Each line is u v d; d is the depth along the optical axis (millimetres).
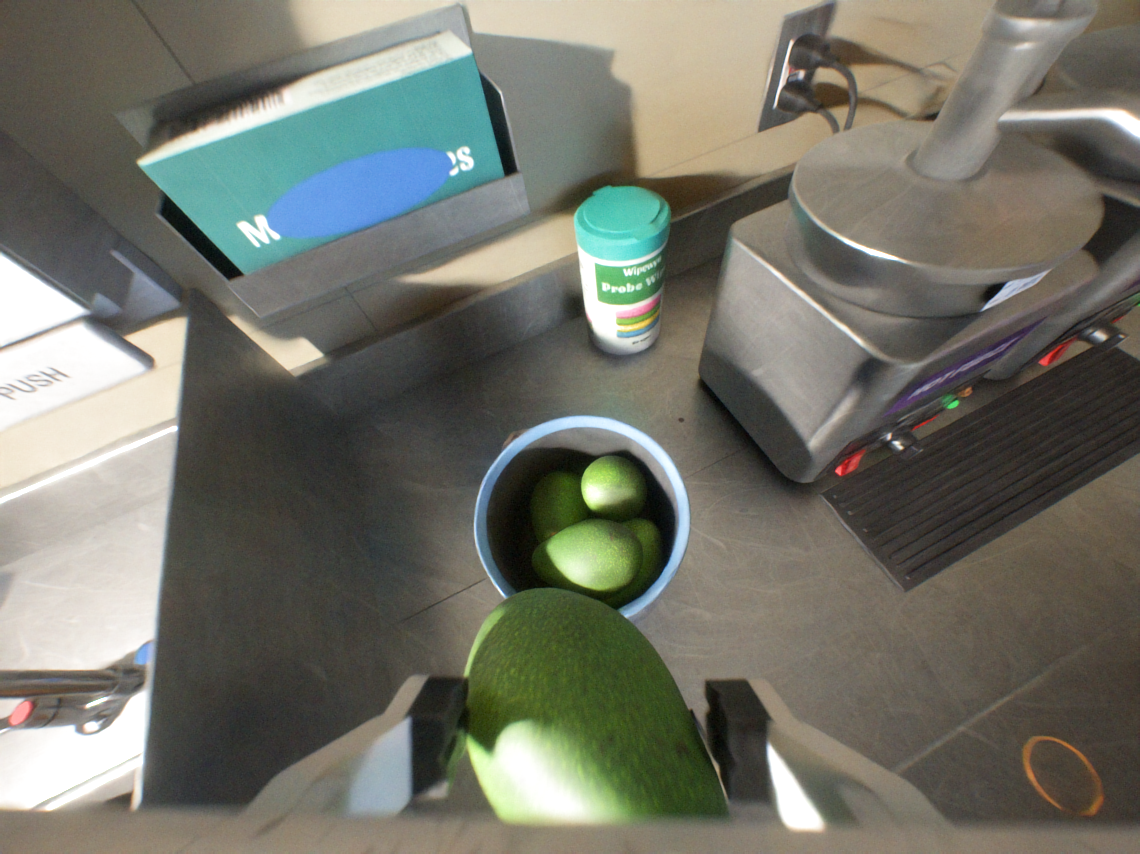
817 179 303
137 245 356
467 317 537
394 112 305
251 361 416
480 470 510
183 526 257
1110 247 338
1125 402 445
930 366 275
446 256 485
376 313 502
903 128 323
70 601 488
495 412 554
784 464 432
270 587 304
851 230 271
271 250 339
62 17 256
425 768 89
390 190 343
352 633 376
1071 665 342
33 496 468
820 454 382
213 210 303
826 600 390
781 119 531
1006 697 337
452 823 56
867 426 337
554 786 86
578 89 410
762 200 603
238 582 278
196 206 297
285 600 313
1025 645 353
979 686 343
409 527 483
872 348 279
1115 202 326
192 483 278
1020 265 239
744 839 53
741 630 386
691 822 57
